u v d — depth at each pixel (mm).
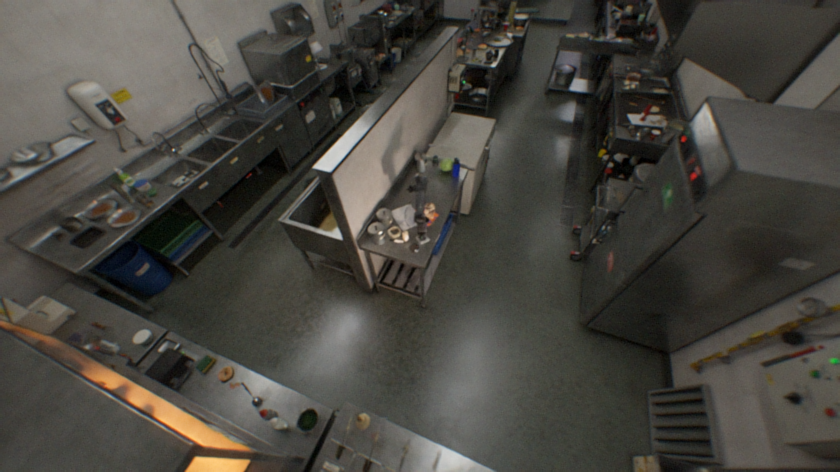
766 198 1410
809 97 1845
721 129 1570
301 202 2942
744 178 1381
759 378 1807
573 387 2605
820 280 1631
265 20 4238
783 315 1773
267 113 4005
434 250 3345
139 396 1313
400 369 2743
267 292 3293
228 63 3915
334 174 1956
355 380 2696
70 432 892
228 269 3503
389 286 3293
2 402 950
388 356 2820
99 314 2241
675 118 3564
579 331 2913
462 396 2588
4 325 1349
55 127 2643
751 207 1465
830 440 1265
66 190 2817
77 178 2865
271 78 4117
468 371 2714
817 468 1397
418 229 2487
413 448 1663
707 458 1931
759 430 1720
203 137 3729
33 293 2798
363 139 2181
